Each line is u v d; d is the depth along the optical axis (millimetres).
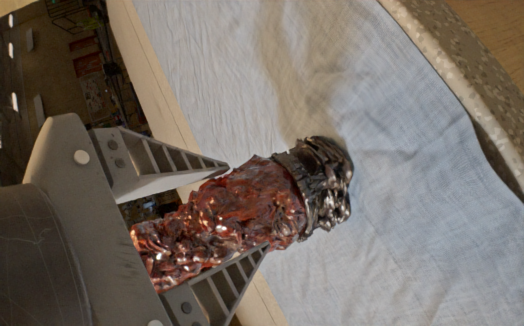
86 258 98
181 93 522
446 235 150
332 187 202
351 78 173
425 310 182
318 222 213
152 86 766
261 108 287
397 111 154
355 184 205
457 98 123
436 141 139
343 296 274
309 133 229
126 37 917
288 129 241
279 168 194
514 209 111
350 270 248
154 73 687
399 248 187
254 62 267
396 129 159
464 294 150
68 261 83
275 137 264
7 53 20876
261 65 258
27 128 18828
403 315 204
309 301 350
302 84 205
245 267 169
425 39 127
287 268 374
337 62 175
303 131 231
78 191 107
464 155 122
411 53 134
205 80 393
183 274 181
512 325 124
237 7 257
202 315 126
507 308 126
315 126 220
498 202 116
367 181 194
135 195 153
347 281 259
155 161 164
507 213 115
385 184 179
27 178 107
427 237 162
